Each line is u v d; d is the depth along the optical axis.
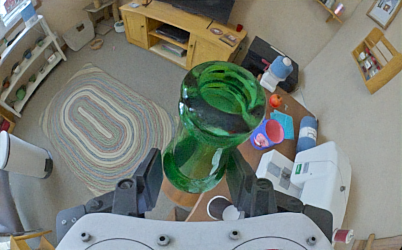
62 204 0.828
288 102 0.639
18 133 0.909
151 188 0.083
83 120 1.161
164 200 1.044
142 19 1.155
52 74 1.295
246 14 1.069
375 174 0.186
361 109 0.350
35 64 1.098
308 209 0.053
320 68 0.834
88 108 1.214
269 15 0.955
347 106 0.455
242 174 0.079
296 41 0.993
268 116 0.582
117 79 1.396
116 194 0.062
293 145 0.548
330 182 0.192
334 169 0.201
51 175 0.898
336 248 0.179
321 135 0.596
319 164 0.244
